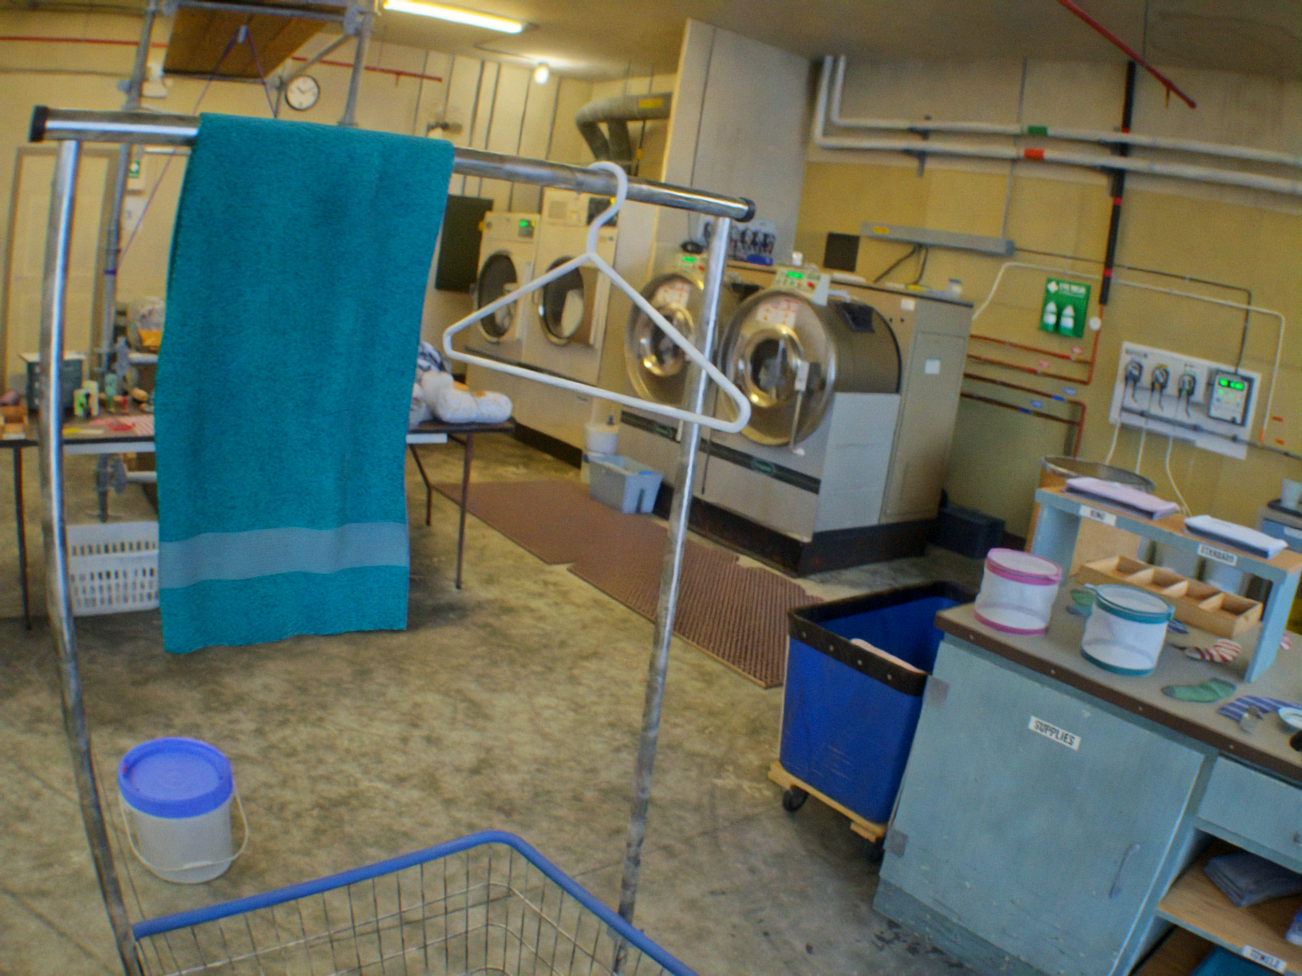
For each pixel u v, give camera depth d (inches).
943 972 82.12
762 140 271.14
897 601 117.43
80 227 249.30
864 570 212.09
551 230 273.43
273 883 78.44
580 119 335.82
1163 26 167.74
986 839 81.16
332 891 79.89
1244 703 70.00
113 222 135.73
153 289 273.60
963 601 121.22
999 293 237.58
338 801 95.06
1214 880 71.30
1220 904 67.96
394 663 131.41
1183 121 194.69
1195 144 186.13
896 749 94.03
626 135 333.75
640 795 46.34
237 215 25.10
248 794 91.61
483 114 339.28
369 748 107.49
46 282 21.27
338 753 104.70
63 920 62.43
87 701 99.36
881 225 259.64
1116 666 74.68
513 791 104.99
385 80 308.79
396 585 32.59
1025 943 77.55
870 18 216.34
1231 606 96.08
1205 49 173.63
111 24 233.57
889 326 208.52
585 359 262.00
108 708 99.47
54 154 234.59
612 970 47.68
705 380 42.01
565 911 85.10
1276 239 180.78
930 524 228.24
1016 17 189.95
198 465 26.37
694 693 139.06
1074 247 220.19
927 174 251.60
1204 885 71.02
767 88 266.89
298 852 84.33
